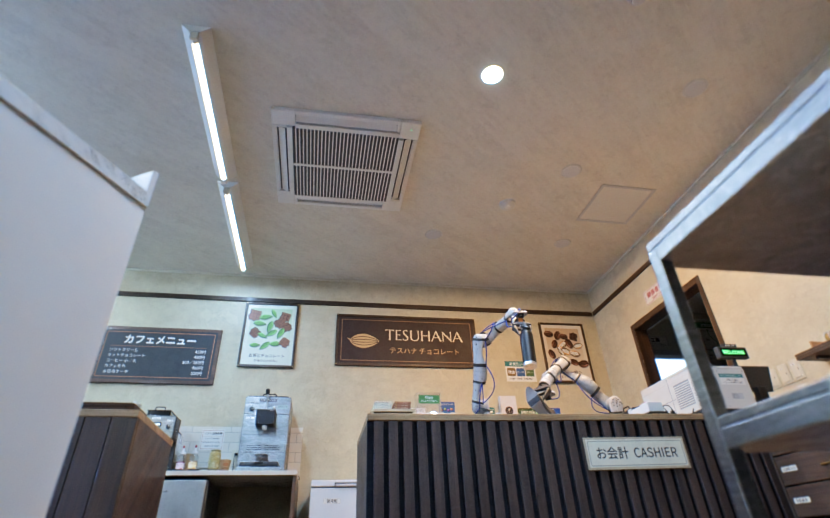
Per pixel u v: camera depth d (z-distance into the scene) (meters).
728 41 2.773
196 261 4.528
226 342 4.368
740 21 2.668
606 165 3.632
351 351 4.514
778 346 3.023
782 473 2.279
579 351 4.926
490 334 3.276
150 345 4.210
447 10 2.562
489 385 4.581
